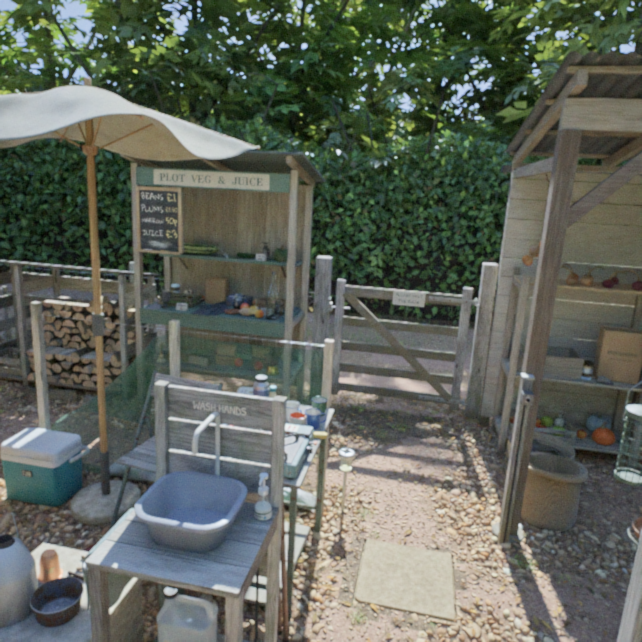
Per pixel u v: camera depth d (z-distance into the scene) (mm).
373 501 3270
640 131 2432
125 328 4371
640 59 2293
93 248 2713
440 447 3996
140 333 4318
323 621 2337
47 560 1870
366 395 4921
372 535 2933
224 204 4504
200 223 4586
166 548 1550
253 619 2179
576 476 2968
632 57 2272
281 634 2183
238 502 1603
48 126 2057
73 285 4972
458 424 4383
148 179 3991
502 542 2935
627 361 3706
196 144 2690
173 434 1825
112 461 3560
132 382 4691
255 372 4324
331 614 2376
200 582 1425
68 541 2736
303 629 2293
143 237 4108
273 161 3813
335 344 4607
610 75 2498
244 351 4763
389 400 4838
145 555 1516
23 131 2085
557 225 2577
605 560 2837
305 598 2459
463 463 3787
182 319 4194
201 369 4330
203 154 2583
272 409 1703
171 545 1542
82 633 1677
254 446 1769
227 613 1428
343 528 2985
